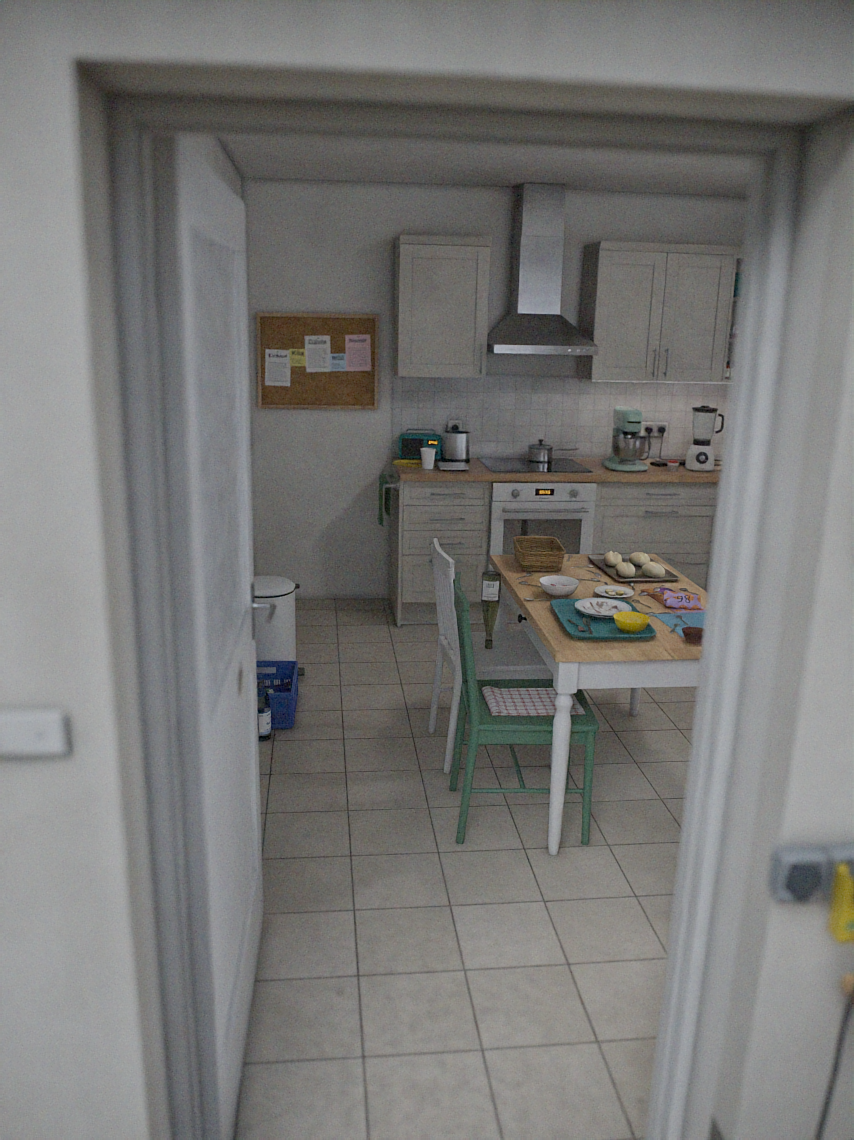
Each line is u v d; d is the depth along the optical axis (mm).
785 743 1453
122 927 1387
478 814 3450
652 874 3098
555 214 5274
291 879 3029
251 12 1085
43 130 1095
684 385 5841
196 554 1600
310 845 3225
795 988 1551
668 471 5475
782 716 1462
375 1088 2212
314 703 4388
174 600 1574
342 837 3279
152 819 1557
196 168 1576
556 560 3832
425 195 5393
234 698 2126
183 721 1633
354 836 3288
